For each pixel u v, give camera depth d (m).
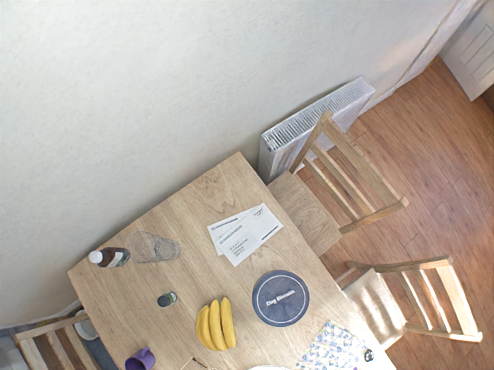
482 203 1.647
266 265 0.830
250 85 0.670
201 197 0.887
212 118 0.704
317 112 0.975
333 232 1.155
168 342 0.762
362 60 0.950
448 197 1.660
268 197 0.887
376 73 1.214
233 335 0.699
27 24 0.185
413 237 1.587
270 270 0.826
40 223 0.542
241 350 0.759
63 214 0.593
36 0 0.167
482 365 1.277
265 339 0.769
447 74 1.995
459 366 1.307
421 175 1.703
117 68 0.362
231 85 0.618
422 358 1.359
